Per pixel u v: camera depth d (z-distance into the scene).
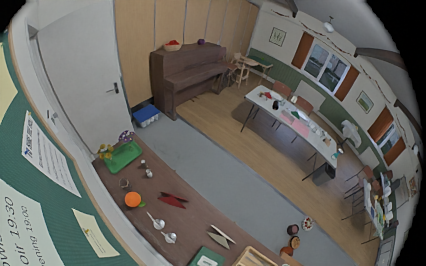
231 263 0.682
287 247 1.371
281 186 1.992
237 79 3.857
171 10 1.428
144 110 2.362
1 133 0.062
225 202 1.791
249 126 2.671
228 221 0.840
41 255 0.060
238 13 2.325
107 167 0.931
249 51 4.038
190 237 0.764
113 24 1.038
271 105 1.928
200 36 2.269
